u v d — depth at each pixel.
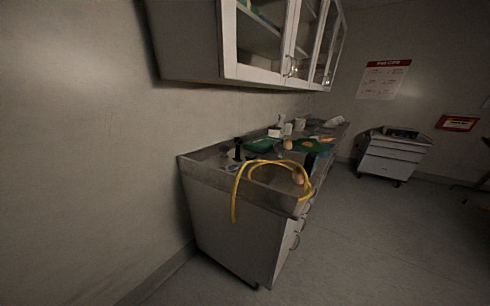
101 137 0.530
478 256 1.205
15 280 0.471
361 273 1.060
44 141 0.433
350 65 2.205
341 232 1.373
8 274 0.456
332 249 1.218
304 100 2.240
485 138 1.851
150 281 0.913
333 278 1.026
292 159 0.999
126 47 0.510
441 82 1.848
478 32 1.591
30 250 0.477
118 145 0.577
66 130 0.460
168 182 0.805
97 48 0.459
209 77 0.496
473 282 1.032
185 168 0.792
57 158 0.463
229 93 0.962
